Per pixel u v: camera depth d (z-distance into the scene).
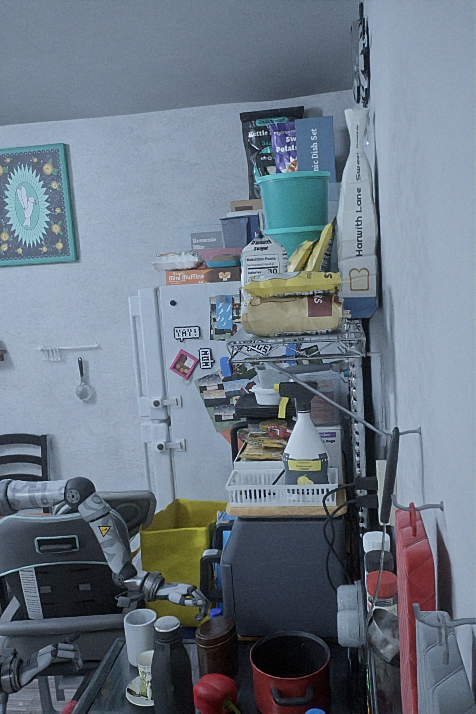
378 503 1.356
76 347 3.193
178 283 2.295
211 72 2.431
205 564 1.585
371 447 2.549
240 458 1.644
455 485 0.601
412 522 0.678
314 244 1.712
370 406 2.465
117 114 2.993
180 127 2.987
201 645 1.375
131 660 1.465
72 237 3.109
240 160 2.972
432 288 0.691
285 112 2.847
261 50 2.210
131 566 1.496
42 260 3.149
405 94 0.858
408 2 0.783
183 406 2.360
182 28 1.947
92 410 3.273
